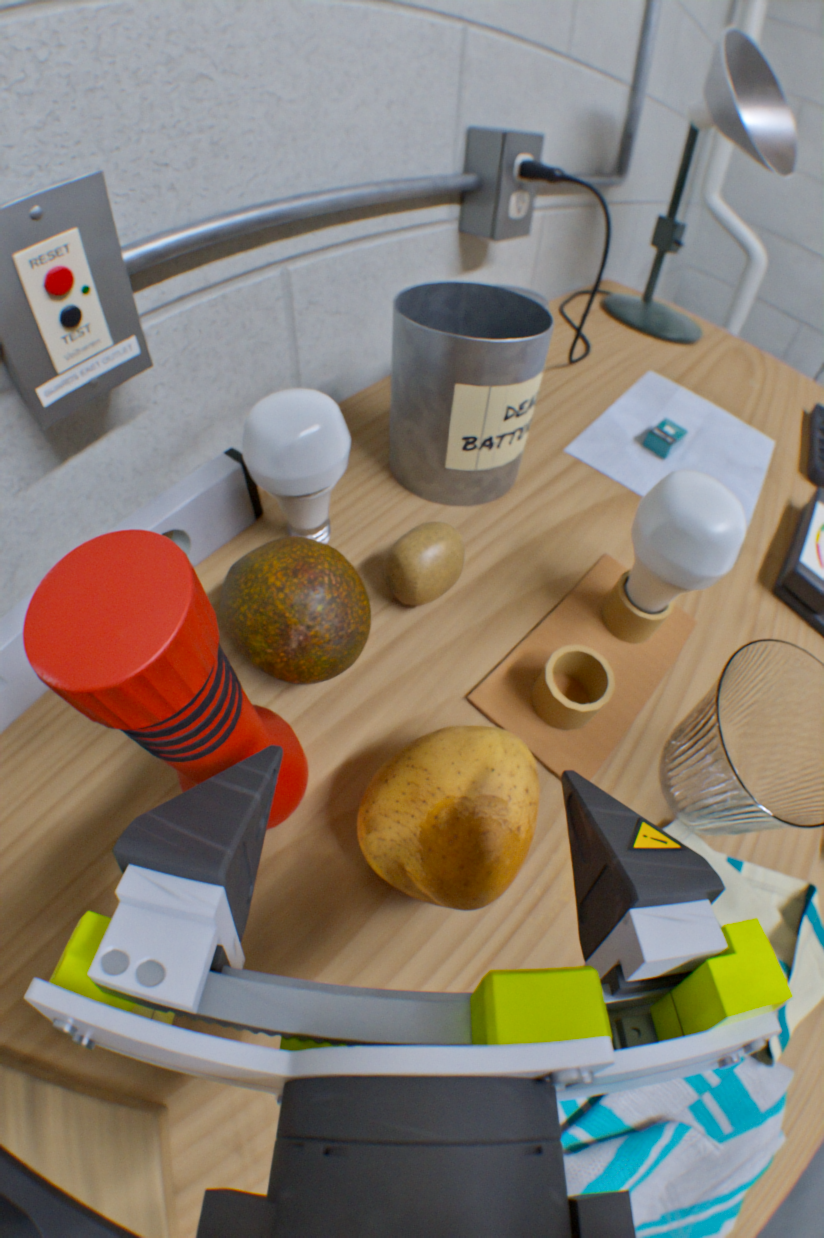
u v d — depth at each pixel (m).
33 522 0.272
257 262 0.286
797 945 0.151
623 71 0.375
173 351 0.285
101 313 0.193
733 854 0.209
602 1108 0.129
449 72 0.259
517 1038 0.061
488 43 0.252
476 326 0.324
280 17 0.156
